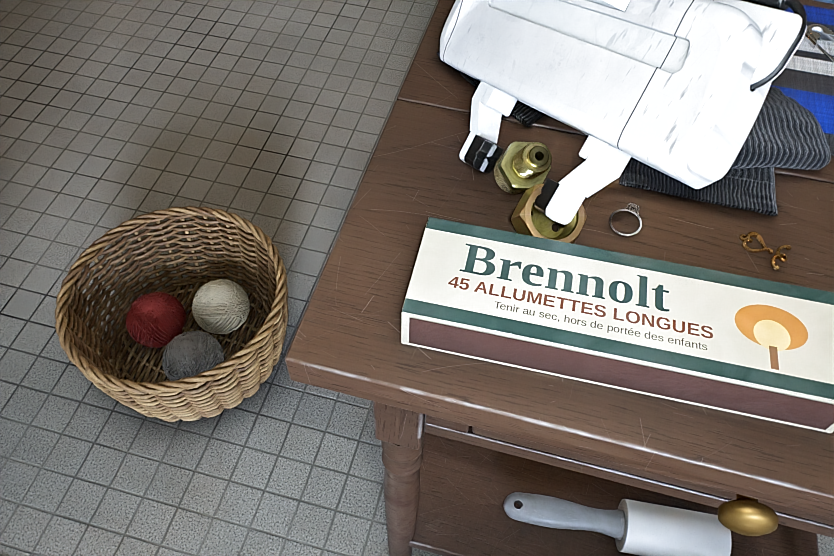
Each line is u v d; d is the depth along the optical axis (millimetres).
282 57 1447
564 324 325
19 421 957
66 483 908
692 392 326
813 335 325
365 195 412
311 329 356
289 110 1350
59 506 890
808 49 504
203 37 1482
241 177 1241
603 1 335
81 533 871
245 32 1495
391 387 339
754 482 318
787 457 321
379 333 355
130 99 1359
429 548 709
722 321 328
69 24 1498
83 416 964
